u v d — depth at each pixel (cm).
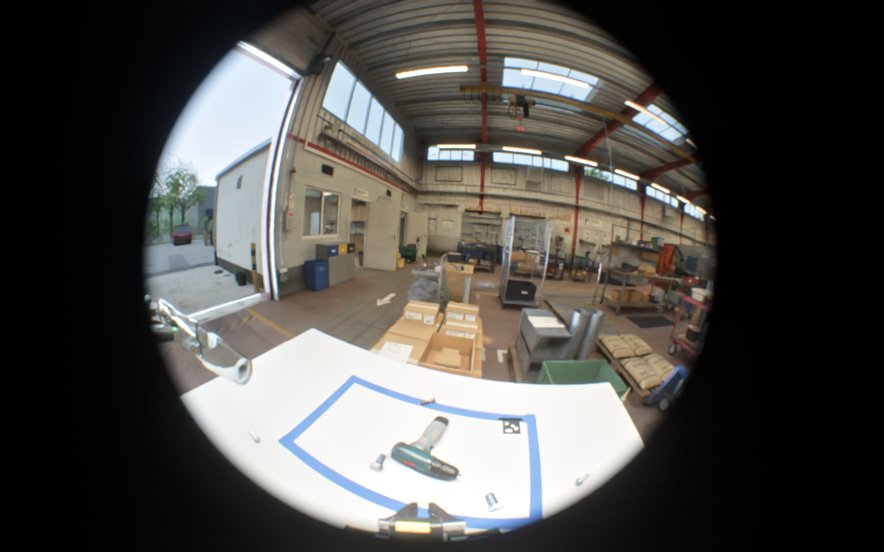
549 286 497.1
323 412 40.3
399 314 287.7
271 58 127.2
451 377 64.8
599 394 43.1
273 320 205.5
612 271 314.1
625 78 177.0
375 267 583.1
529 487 18.4
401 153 730.7
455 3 155.0
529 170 742.4
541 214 795.8
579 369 105.7
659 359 88.2
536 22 157.6
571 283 539.9
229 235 333.0
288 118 223.2
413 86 488.4
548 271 600.6
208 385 26.6
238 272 304.6
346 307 290.2
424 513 14.9
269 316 212.3
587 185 727.4
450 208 924.4
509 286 341.7
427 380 62.6
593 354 169.2
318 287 343.4
